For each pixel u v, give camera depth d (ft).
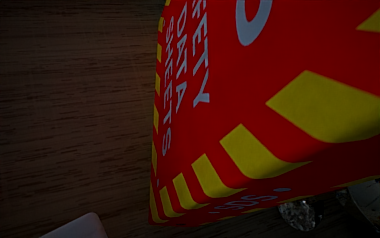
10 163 0.917
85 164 0.989
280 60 0.366
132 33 1.262
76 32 1.176
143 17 1.316
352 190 0.976
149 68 1.220
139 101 1.146
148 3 1.357
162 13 1.250
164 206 0.803
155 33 1.302
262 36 0.416
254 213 1.116
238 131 0.447
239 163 0.431
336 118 0.268
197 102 0.652
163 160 0.884
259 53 0.418
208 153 0.551
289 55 0.349
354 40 0.260
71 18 1.194
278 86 0.362
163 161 0.883
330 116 0.275
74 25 1.185
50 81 1.062
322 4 0.306
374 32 0.242
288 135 0.331
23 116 0.985
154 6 1.362
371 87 0.238
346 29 0.271
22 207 0.882
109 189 0.982
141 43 1.257
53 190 0.927
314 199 1.103
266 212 1.134
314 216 1.163
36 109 1.008
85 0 1.251
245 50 0.461
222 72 0.538
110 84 1.134
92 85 1.109
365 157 0.317
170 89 0.919
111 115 1.086
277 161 0.349
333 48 0.283
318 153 0.304
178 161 0.732
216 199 0.541
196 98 0.662
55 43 1.127
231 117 0.477
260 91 0.401
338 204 1.257
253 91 0.420
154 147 1.038
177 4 0.987
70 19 1.190
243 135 0.431
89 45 1.172
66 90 1.068
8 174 0.904
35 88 1.035
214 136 0.534
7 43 1.066
